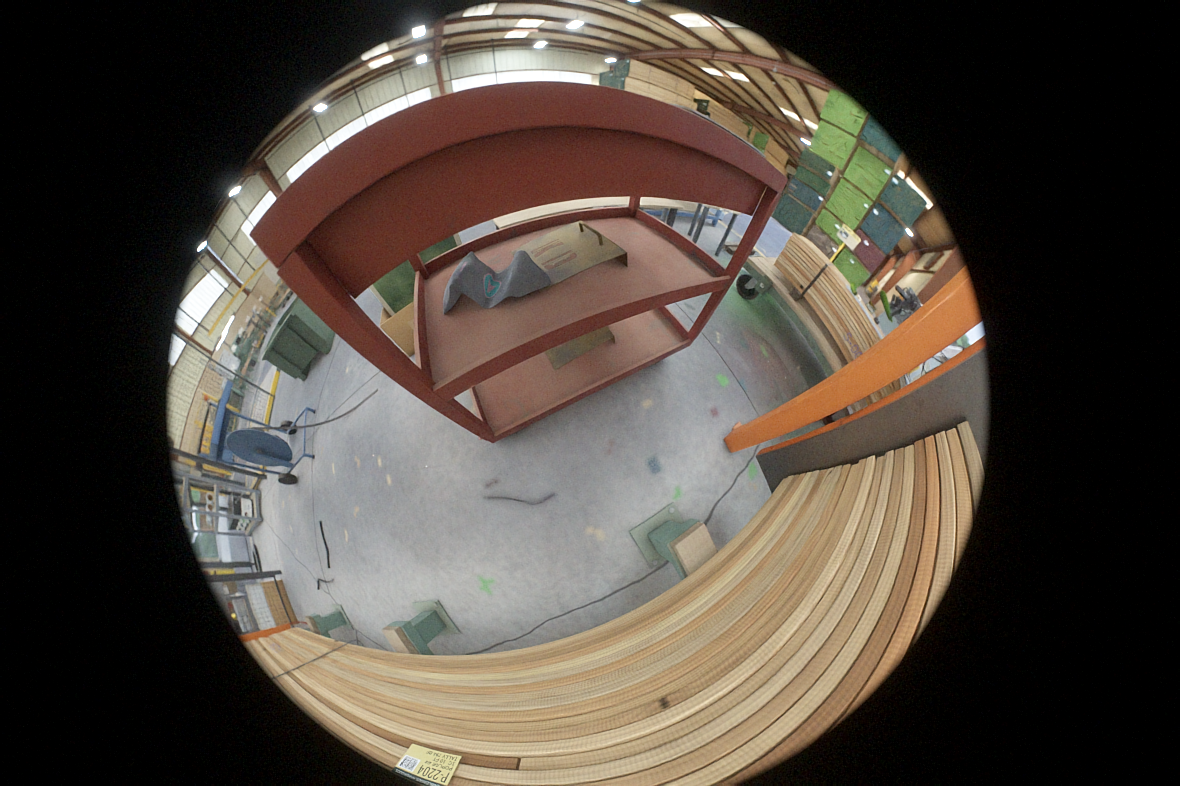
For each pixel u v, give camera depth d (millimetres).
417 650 269
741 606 193
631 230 581
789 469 463
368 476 741
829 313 605
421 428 845
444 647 442
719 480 781
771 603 153
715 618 207
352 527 621
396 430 836
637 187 184
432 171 82
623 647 244
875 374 151
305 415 727
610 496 771
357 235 84
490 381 736
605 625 353
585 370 753
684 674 119
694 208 1576
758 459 604
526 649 313
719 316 1105
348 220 65
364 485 721
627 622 329
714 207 853
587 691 138
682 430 859
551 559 681
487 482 779
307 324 704
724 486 770
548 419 871
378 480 741
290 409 839
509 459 813
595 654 245
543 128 84
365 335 158
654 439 846
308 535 499
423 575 601
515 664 243
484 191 130
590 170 147
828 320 626
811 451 367
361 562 553
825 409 327
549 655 272
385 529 657
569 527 728
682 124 74
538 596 618
